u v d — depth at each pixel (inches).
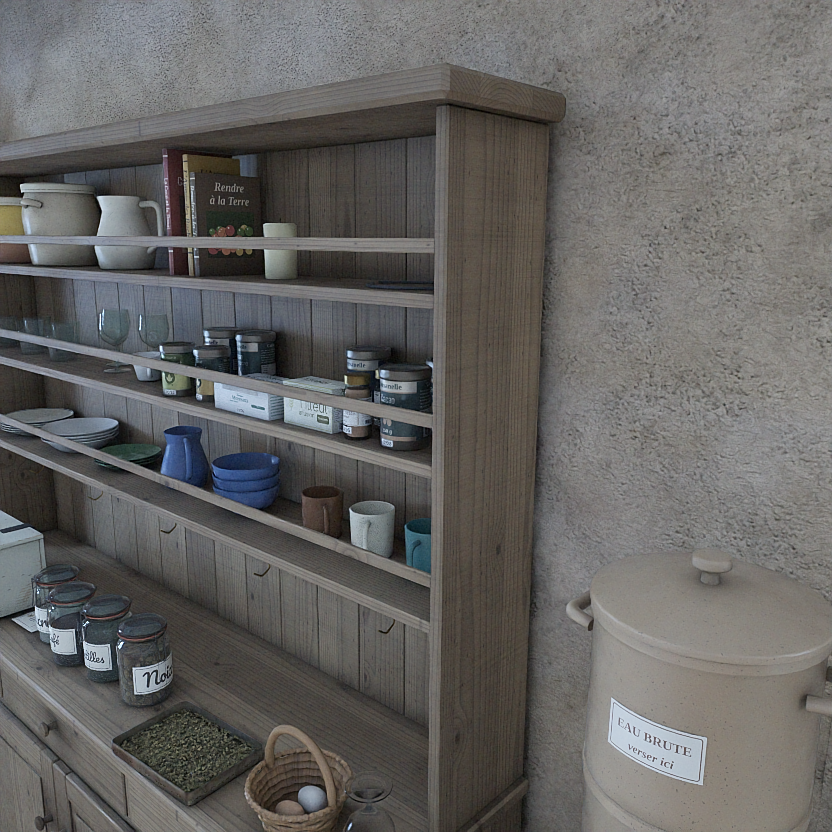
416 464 45.14
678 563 34.18
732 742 28.63
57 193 75.80
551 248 49.03
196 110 50.98
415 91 38.75
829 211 38.17
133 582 86.53
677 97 42.54
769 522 42.94
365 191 56.49
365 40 56.54
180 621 77.84
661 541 47.20
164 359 62.59
